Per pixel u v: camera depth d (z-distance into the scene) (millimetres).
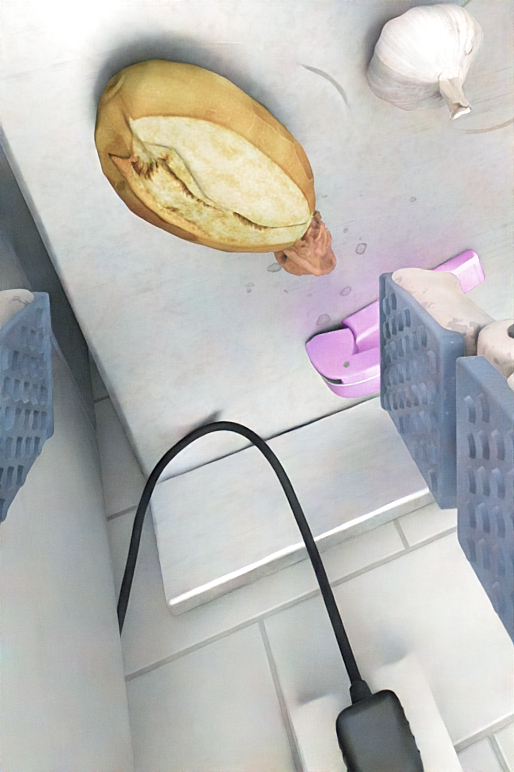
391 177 439
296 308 467
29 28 317
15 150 344
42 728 258
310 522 473
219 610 453
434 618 439
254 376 486
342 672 421
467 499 88
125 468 536
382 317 128
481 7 399
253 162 329
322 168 416
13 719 236
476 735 392
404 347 112
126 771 348
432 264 493
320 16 366
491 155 460
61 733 276
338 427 527
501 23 410
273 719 405
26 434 109
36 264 478
